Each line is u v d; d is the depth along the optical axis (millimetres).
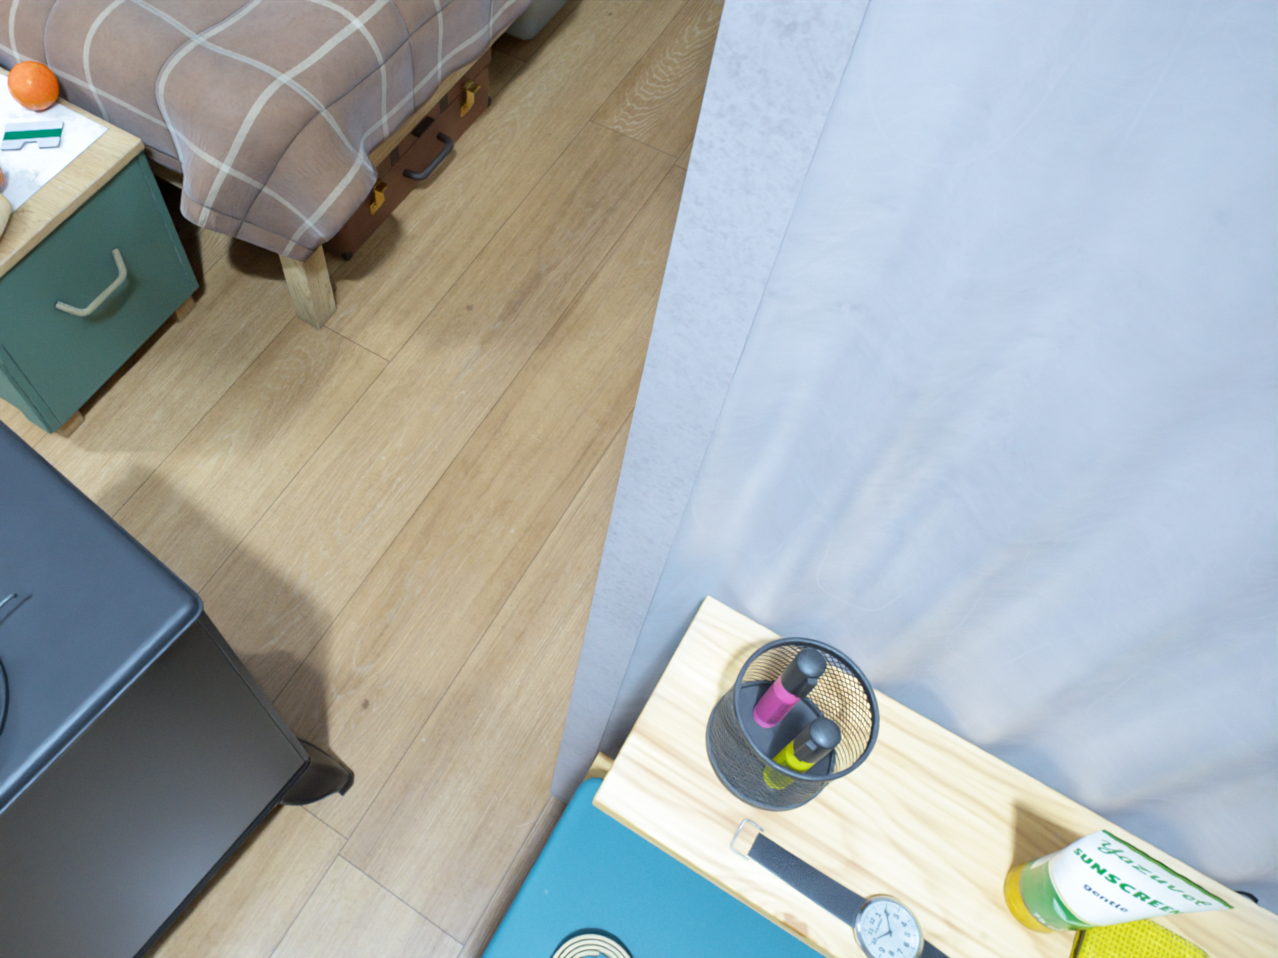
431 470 1848
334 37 1584
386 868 1505
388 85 1686
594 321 2015
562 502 1810
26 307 1623
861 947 590
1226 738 508
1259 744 494
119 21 1609
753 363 496
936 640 602
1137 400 380
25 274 1588
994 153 345
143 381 1957
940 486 509
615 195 2186
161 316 1937
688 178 419
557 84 2367
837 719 665
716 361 502
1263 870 579
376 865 1507
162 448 1880
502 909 1474
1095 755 607
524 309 2032
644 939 917
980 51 331
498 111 2324
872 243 416
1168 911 513
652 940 917
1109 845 506
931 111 356
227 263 2105
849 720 616
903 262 410
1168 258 344
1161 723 546
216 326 2022
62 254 1636
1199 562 431
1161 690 533
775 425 546
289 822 1540
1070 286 377
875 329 445
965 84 342
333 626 1698
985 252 369
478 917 1469
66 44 1641
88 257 1691
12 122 1679
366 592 1729
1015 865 619
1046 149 326
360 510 1808
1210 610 444
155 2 1631
